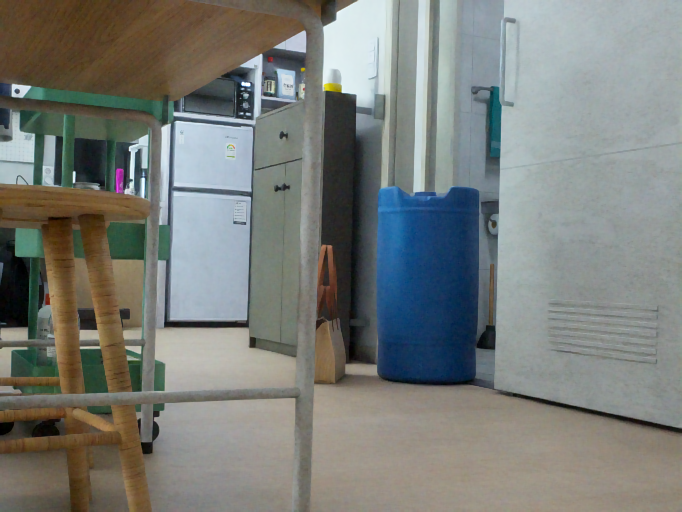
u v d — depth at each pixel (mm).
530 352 2648
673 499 1493
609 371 2357
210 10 1168
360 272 3723
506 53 2801
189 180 5402
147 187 1840
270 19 1202
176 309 5370
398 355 2981
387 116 3550
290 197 3788
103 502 1369
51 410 1226
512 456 1812
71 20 1235
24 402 943
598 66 2433
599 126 2422
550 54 2613
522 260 2696
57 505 1345
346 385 2871
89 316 4977
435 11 6006
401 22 3561
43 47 1395
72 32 1299
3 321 4952
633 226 2299
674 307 2170
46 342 1655
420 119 6029
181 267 5382
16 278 4996
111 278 1087
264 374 3106
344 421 2177
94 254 1080
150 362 1738
